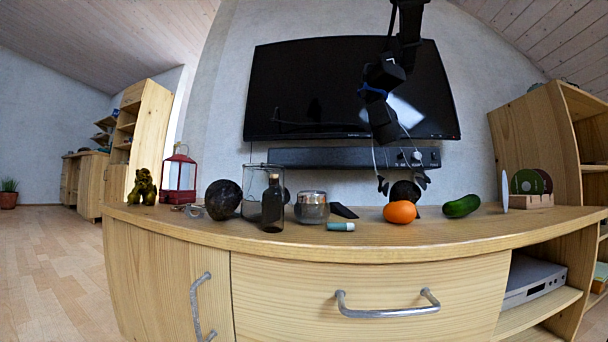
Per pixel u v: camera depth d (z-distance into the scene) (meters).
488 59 0.561
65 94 1.323
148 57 1.554
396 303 0.168
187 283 0.219
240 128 0.729
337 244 0.189
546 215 0.169
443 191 0.548
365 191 0.603
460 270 0.158
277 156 0.578
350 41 0.617
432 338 0.147
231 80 0.781
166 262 0.231
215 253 0.217
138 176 0.345
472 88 0.567
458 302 0.150
